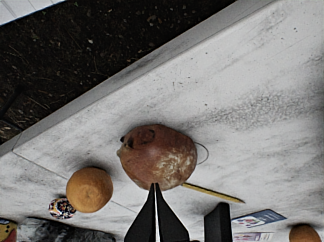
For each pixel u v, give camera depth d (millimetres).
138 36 984
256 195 433
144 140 265
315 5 170
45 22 952
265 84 230
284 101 246
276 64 211
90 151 340
